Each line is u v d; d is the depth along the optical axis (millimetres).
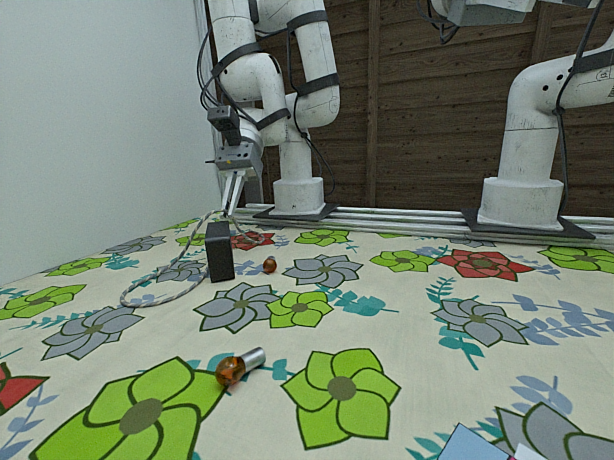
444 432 189
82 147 530
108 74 565
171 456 182
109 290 407
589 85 405
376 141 1225
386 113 1188
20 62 442
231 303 358
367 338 282
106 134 569
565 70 426
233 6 493
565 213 1057
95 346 290
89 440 195
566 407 201
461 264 435
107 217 581
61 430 203
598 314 301
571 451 174
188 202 784
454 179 1161
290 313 330
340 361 254
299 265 460
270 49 1293
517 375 230
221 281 418
